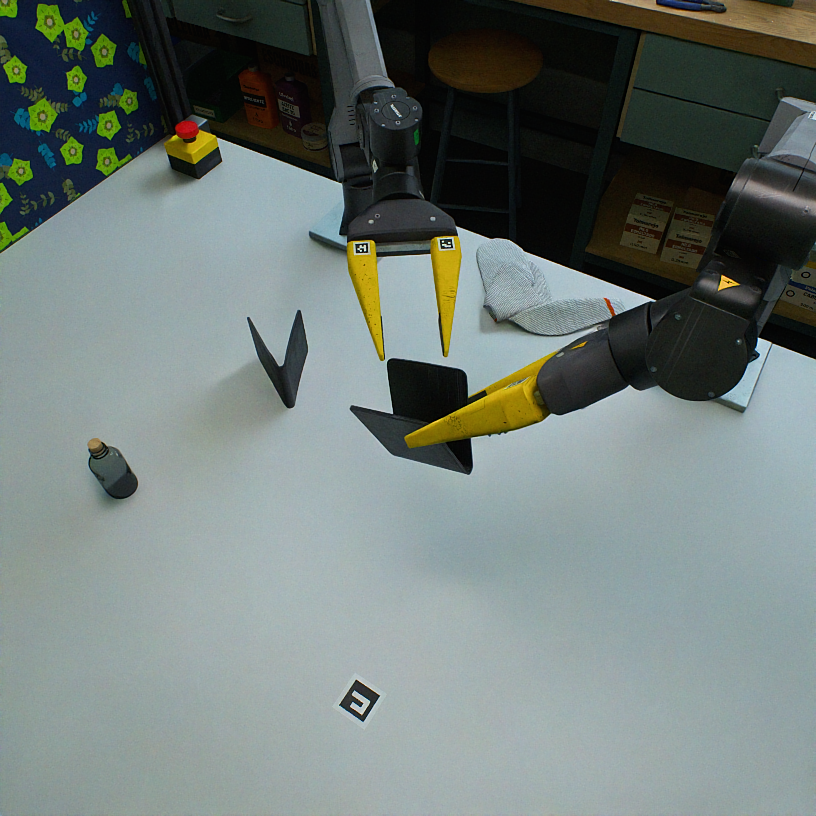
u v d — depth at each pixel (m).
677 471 0.898
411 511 0.869
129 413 0.967
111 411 0.969
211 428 0.950
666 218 1.937
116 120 1.261
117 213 1.231
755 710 0.724
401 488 0.889
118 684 0.749
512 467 0.906
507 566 0.824
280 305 1.089
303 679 0.750
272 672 0.754
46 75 1.113
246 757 0.705
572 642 0.769
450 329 0.712
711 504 0.869
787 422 0.942
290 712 0.730
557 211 2.494
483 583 0.811
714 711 0.724
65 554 0.841
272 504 0.878
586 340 0.526
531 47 1.952
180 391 0.989
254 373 1.007
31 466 0.917
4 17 1.023
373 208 0.771
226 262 1.150
